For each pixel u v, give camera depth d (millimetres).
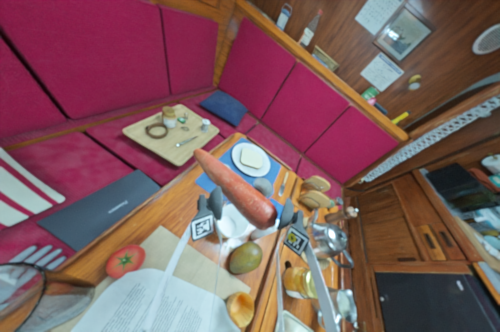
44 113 557
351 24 1122
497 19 871
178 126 829
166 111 716
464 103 928
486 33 905
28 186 427
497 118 1207
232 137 659
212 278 336
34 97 517
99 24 548
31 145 546
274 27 1095
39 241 424
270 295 376
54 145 573
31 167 503
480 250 903
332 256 445
